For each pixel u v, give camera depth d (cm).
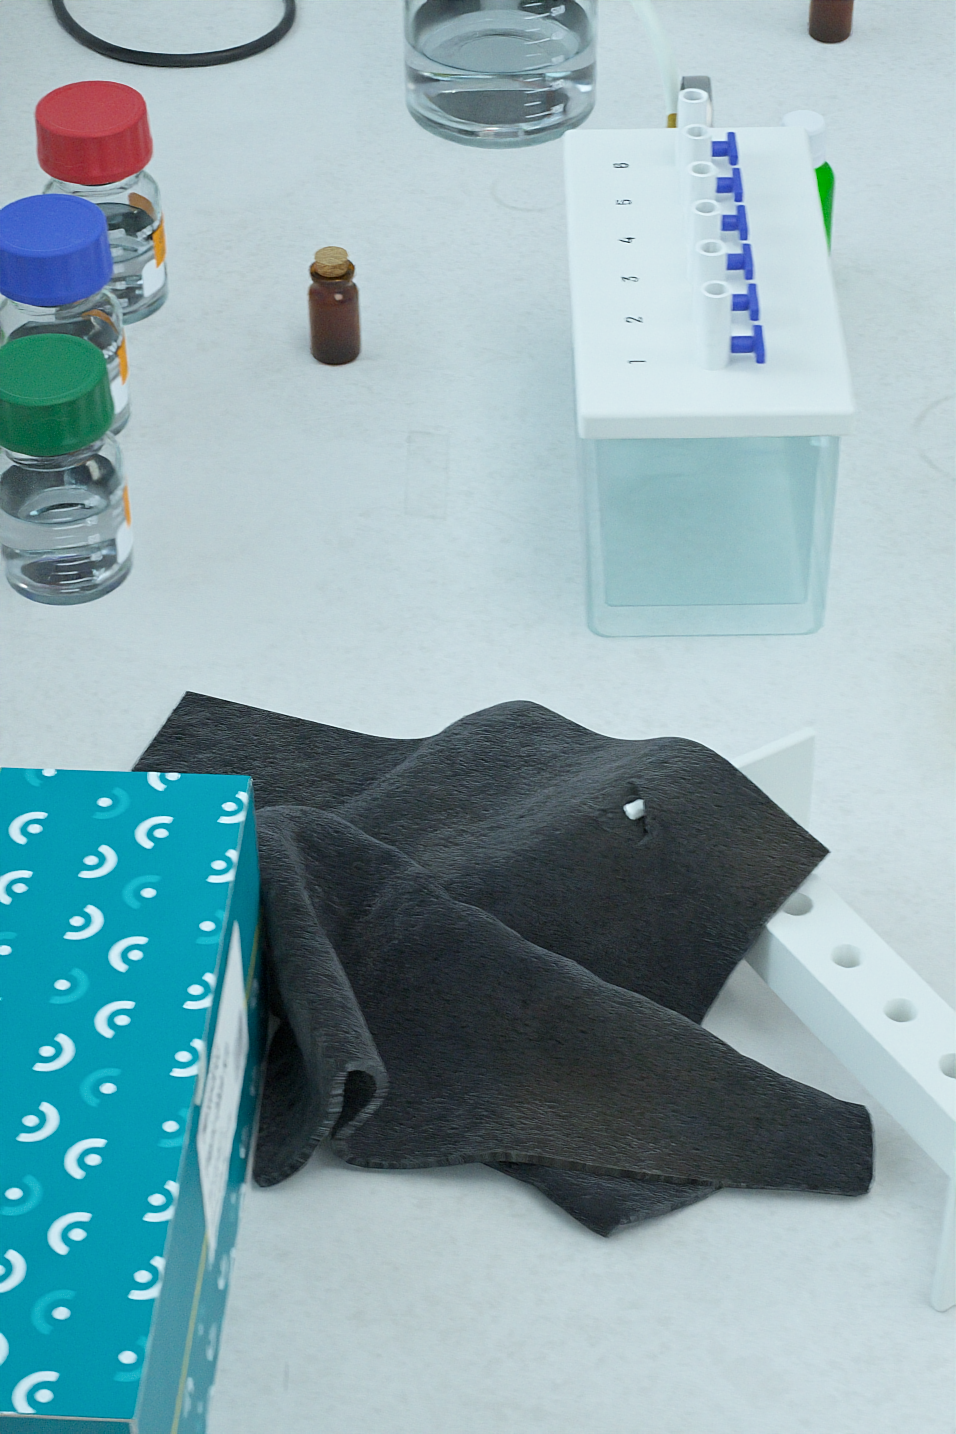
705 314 117.1
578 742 111.7
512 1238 101.1
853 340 141.2
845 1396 96.1
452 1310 98.8
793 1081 103.6
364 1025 100.8
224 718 120.7
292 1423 95.6
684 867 105.4
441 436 135.8
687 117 128.2
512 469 133.8
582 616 126.0
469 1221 101.6
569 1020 103.9
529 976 104.0
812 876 106.9
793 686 122.4
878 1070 101.6
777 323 121.1
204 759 118.8
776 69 160.6
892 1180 102.8
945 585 127.2
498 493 132.5
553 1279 99.8
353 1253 100.7
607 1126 102.7
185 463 134.5
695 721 120.8
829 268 124.2
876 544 129.4
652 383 118.0
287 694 122.4
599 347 119.9
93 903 96.4
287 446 135.3
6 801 100.1
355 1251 100.7
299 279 145.7
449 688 122.6
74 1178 87.8
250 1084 103.5
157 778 100.8
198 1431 93.6
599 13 165.5
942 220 149.0
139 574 128.5
